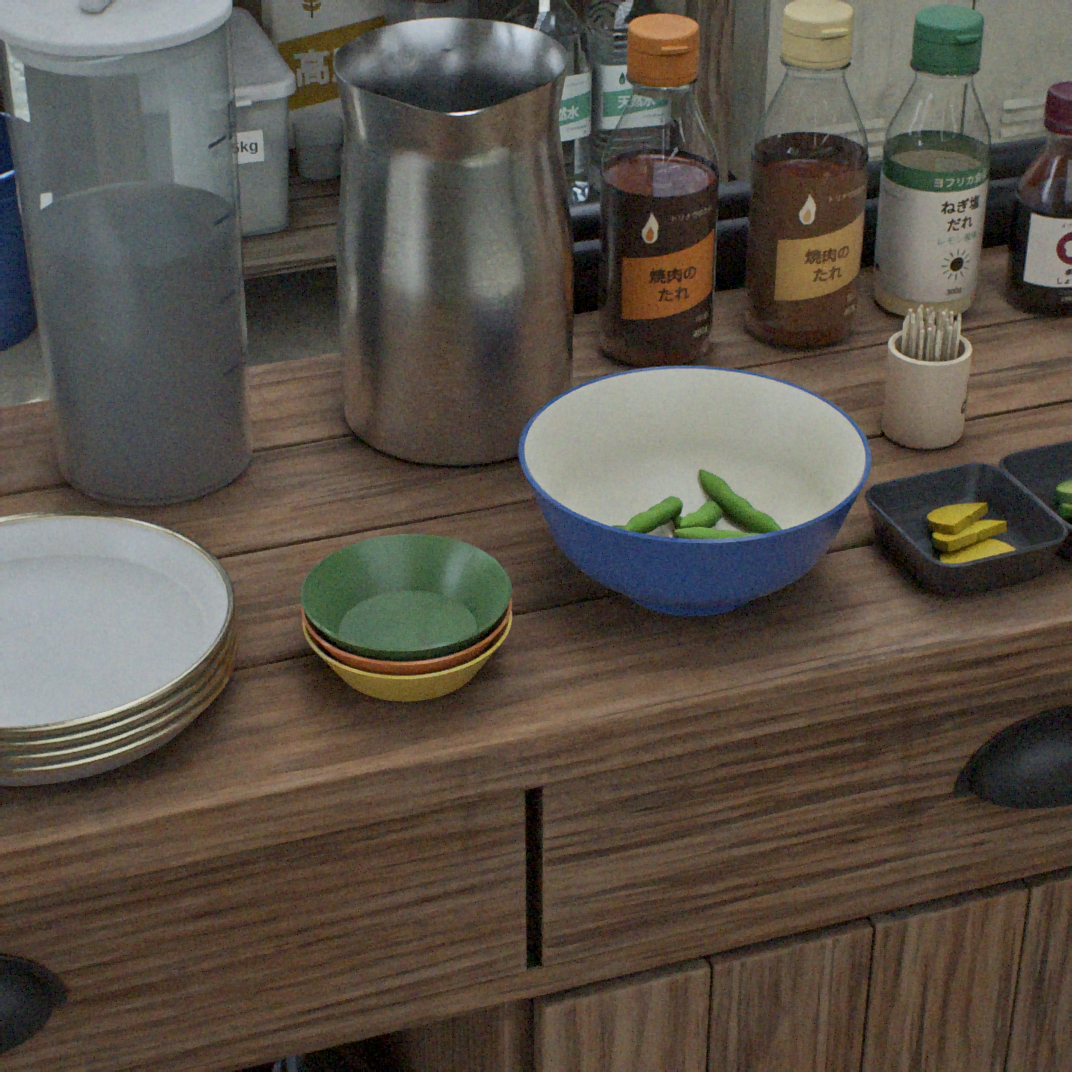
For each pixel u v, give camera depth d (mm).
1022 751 1129
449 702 1020
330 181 3029
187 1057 1073
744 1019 1177
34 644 1017
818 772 1107
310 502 1162
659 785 1078
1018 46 3183
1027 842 1180
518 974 1116
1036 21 3173
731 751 1082
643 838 1091
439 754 989
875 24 3093
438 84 1195
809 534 1021
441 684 1007
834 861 1141
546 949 1107
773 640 1058
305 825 983
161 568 1066
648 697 1022
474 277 1132
